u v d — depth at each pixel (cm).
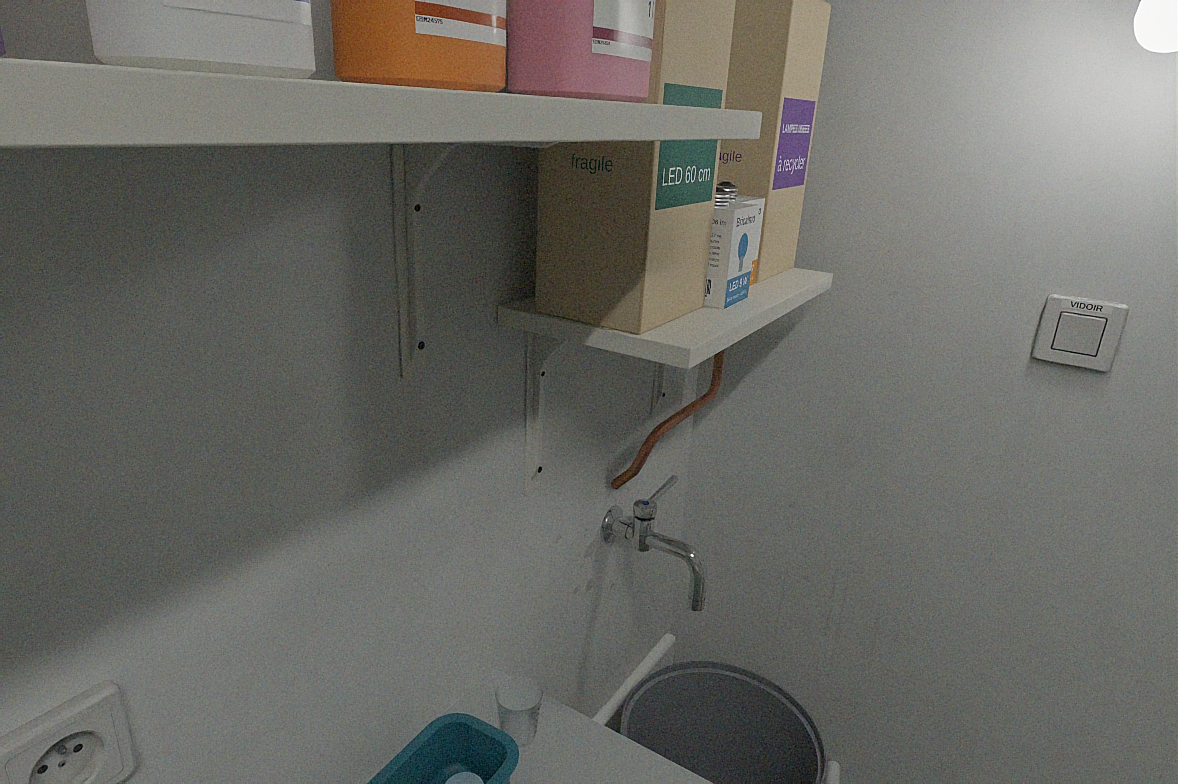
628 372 95.6
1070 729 99.8
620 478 97.6
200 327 45.6
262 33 26.6
